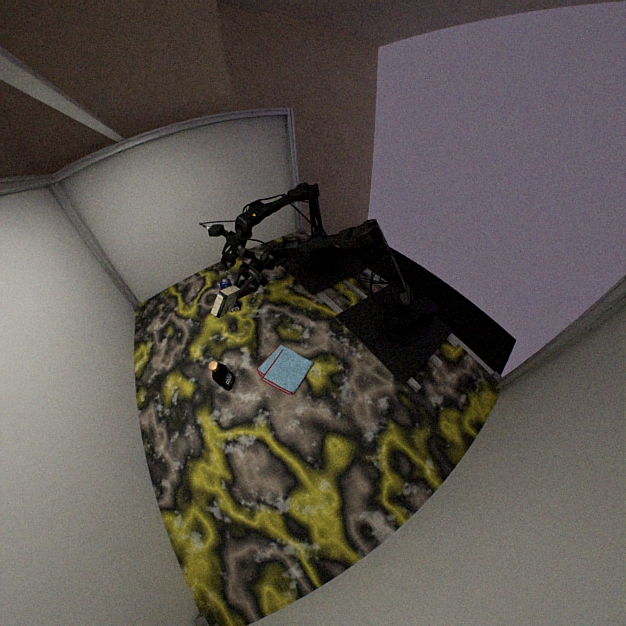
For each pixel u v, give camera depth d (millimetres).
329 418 585
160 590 183
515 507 152
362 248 2711
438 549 194
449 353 687
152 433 543
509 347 1488
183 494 420
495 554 114
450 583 120
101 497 241
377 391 628
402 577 181
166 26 283
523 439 257
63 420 260
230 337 813
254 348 772
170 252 975
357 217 2687
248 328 838
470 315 1809
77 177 438
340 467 483
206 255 1134
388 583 184
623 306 153
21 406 173
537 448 203
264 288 999
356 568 274
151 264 939
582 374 199
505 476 225
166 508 382
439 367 655
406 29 657
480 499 231
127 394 582
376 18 596
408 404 585
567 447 144
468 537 173
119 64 305
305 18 639
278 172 1023
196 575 264
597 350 186
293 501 425
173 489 426
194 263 1116
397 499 400
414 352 680
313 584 266
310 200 773
